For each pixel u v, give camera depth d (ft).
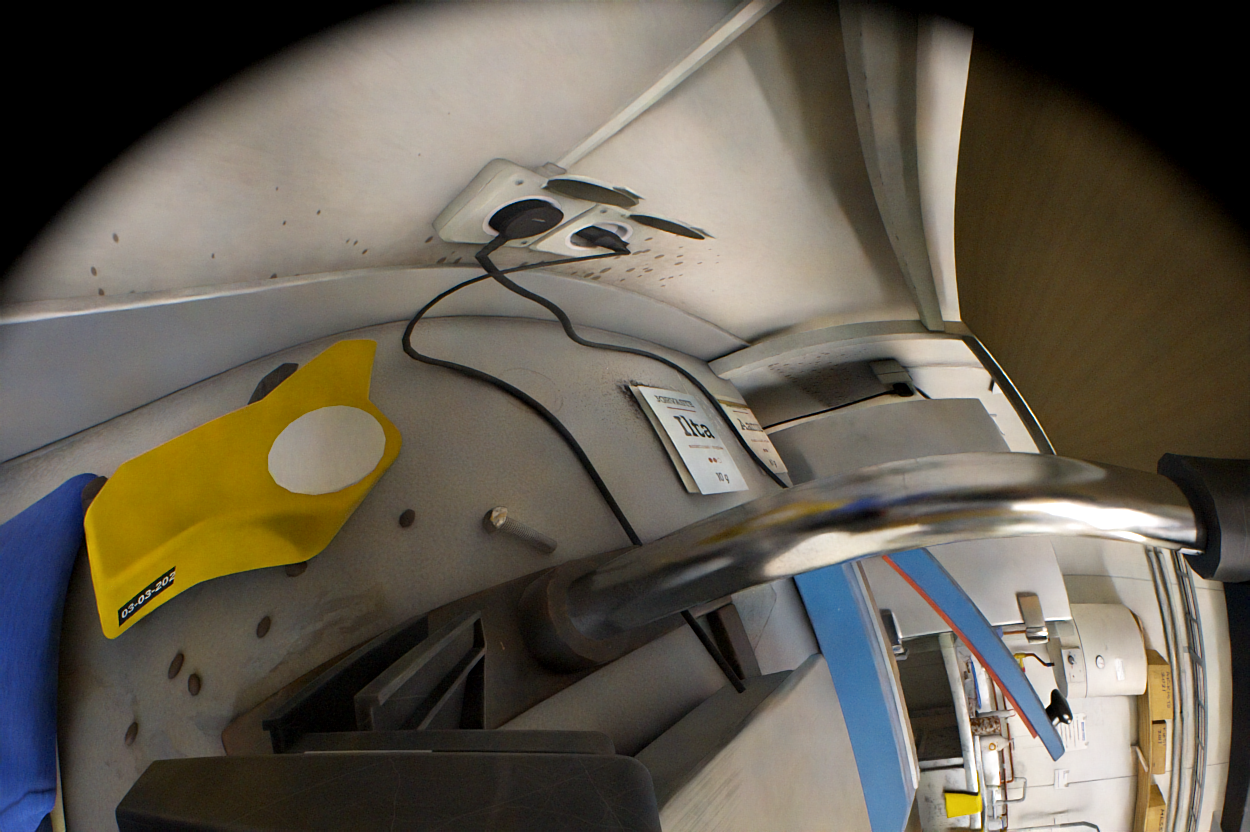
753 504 0.478
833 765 0.933
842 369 1.739
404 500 0.588
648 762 0.807
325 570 0.504
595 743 0.224
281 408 0.241
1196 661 2.082
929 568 1.269
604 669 0.891
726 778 0.653
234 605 0.392
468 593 0.688
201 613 0.344
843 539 0.431
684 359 1.284
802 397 2.339
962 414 1.154
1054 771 6.393
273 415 0.235
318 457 0.331
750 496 1.424
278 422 0.251
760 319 1.090
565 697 0.822
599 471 0.910
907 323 0.711
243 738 0.400
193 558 0.237
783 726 0.785
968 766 5.612
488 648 0.671
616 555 0.876
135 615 0.181
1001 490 0.277
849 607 1.450
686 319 0.960
